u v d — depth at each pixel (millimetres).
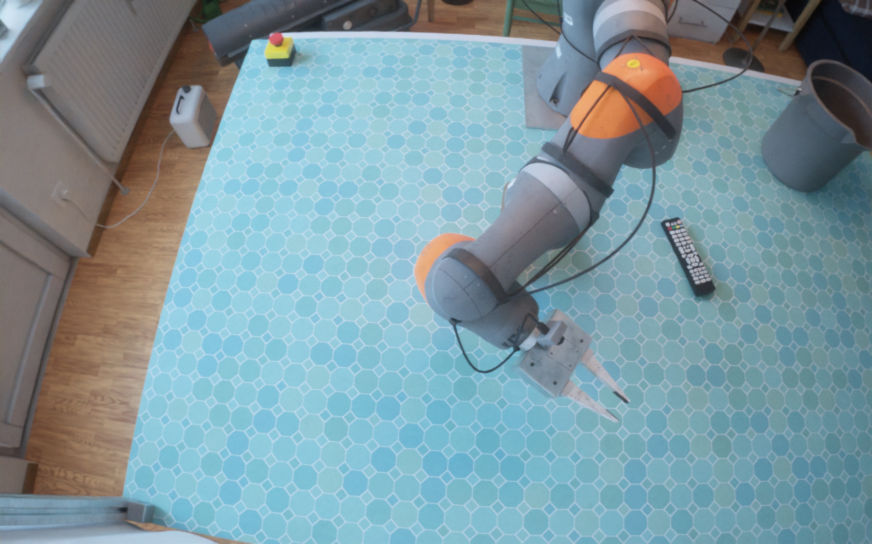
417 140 1151
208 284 1018
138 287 1852
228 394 927
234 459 880
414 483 863
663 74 626
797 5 2274
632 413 903
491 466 873
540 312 984
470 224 1062
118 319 1800
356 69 1249
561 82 1122
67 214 1734
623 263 1023
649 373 931
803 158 1004
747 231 1051
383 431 900
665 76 626
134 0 1798
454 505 847
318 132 1167
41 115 1521
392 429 901
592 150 664
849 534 787
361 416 911
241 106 1210
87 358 1739
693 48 2348
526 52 1257
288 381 937
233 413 913
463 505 847
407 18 2115
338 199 1091
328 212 1079
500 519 836
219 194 1105
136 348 1754
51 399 1675
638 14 725
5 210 1515
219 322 985
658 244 1039
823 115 891
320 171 1122
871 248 1034
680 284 1002
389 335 970
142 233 1948
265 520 838
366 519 840
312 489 860
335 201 1089
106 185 1968
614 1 756
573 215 690
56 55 1445
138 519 800
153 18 1985
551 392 736
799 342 946
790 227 1056
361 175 1115
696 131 1164
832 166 973
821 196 1092
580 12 928
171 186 2036
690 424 890
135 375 1714
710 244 1039
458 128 1164
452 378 936
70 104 1564
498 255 663
